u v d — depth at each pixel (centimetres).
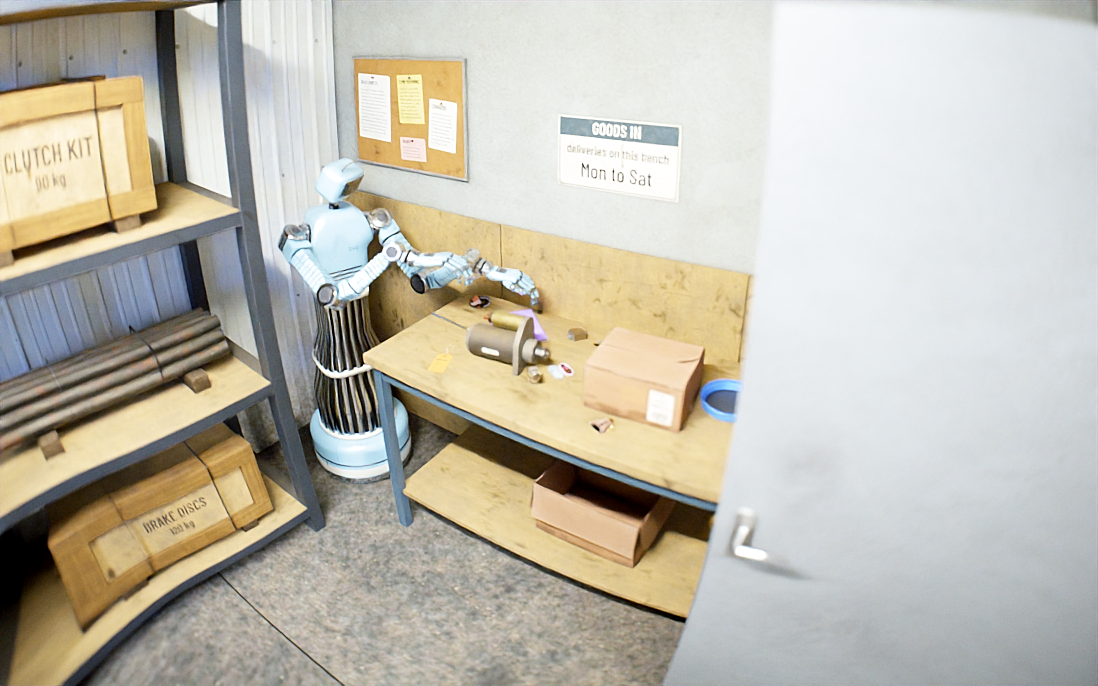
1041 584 60.5
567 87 196.3
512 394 162.1
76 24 150.5
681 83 175.4
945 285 70.5
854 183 76.2
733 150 170.2
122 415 133.9
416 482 197.2
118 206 129.3
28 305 132.4
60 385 114.5
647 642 140.4
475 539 191.6
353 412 217.2
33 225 103.4
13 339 123.5
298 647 121.1
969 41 65.0
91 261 115.7
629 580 152.1
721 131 171.2
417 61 228.6
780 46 79.2
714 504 123.6
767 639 92.4
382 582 163.8
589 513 161.2
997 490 65.2
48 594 110.6
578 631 147.2
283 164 238.4
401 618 147.1
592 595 164.5
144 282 181.2
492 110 214.4
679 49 174.0
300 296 250.7
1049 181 60.7
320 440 215.7
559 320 208.4
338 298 181.6
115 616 106.3
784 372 85.5
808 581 86.2
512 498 191.8
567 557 163.1
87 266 114.5
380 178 253.2
